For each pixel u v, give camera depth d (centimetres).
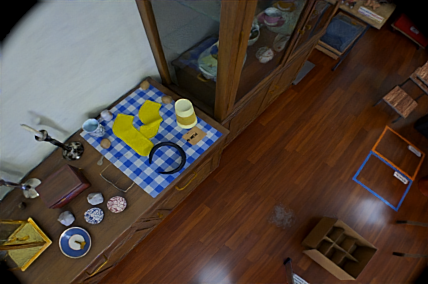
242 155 185.0
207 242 160.3
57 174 77.9
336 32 212.6
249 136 191.4
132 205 82.3
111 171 86.6
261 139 190.7
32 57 55.0
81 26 60.0
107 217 80.3
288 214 169.1
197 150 90.7
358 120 201.0
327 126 197.4
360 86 215.7
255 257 157.4
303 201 172.9
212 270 153.4
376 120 201.9
